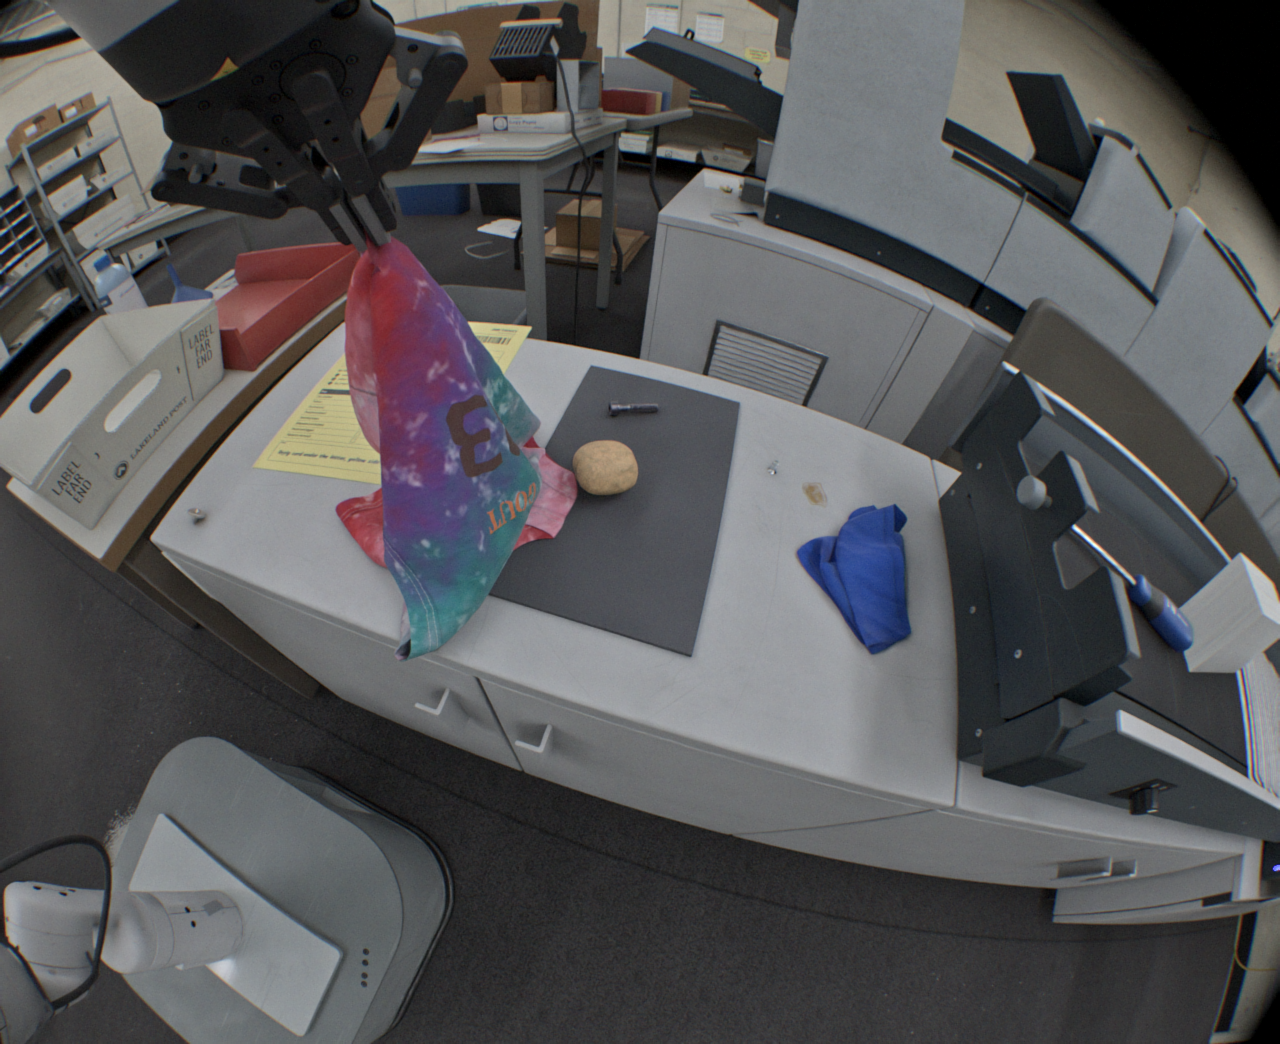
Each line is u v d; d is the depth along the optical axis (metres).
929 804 0.270
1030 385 0.223
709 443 0.410
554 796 0.835
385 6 1.820
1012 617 0.230
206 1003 0.399
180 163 0.087
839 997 0.621
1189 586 0.212
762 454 0.411
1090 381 0.505
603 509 0.373
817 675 0.311
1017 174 0.390
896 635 0.320
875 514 0.339
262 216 0.129
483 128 0.741
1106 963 0.469
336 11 0.052
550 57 0.586
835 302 0.766
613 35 1.989
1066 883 0.510
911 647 0.319
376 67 0.079
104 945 0.260
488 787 0.843
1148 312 0.337
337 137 0.103
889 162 0.502
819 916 0.706
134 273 2.729
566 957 0.698
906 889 0.709
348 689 0.693
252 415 0.454
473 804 0.828
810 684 0.308
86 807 0.765
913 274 0.686
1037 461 0.269
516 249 1.693
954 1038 0.517
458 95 0.878
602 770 0.517
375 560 0.347
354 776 0.848
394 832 0.668
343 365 0.487
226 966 0.425
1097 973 0.466
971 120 1.370
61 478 0.304
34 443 0.416
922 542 0.367
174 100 0.058
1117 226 0.266
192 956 0.350
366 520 0.360
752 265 0.781
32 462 0.421
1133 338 0.412
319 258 0.577
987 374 0.728
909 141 0.440
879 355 0.814
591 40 0.662
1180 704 0.159
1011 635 0.228
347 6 0.051
